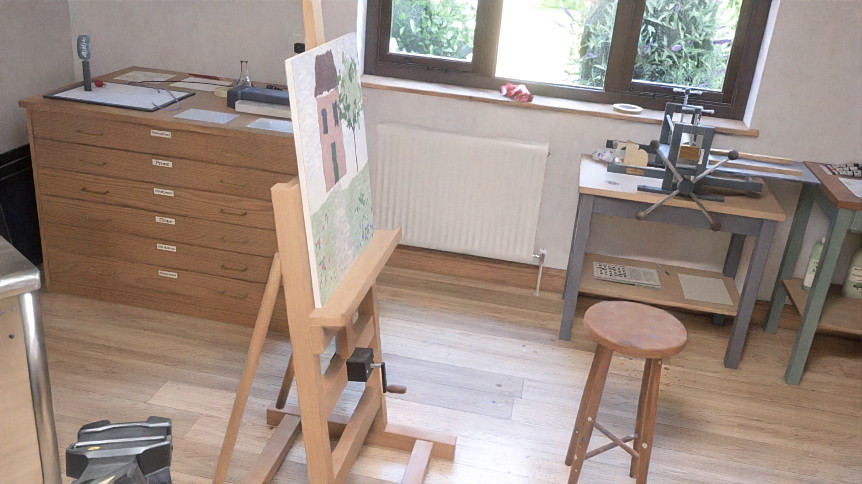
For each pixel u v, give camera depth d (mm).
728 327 3693
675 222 3171
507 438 2759
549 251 3836
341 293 1995
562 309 3722
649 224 3690
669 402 3059
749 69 3498
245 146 3008
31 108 3106
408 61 3785
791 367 3233
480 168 3637
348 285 2039
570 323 3408
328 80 1942
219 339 3208
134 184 3164
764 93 3381
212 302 3312
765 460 2767
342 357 2222
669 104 3383
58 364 2946
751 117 3427
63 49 3864
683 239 3685
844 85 3308
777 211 3063
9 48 3496
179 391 2852
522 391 3042
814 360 3469
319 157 1887
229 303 3298
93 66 3946
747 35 3452
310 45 1909
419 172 3696
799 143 3428
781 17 3260
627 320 2316
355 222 2182
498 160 3600
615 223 3720
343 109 2062
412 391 2979
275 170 3021
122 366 2969
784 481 2669
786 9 3245
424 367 3143
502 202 3673
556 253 3833
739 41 3482
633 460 2585
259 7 3671
